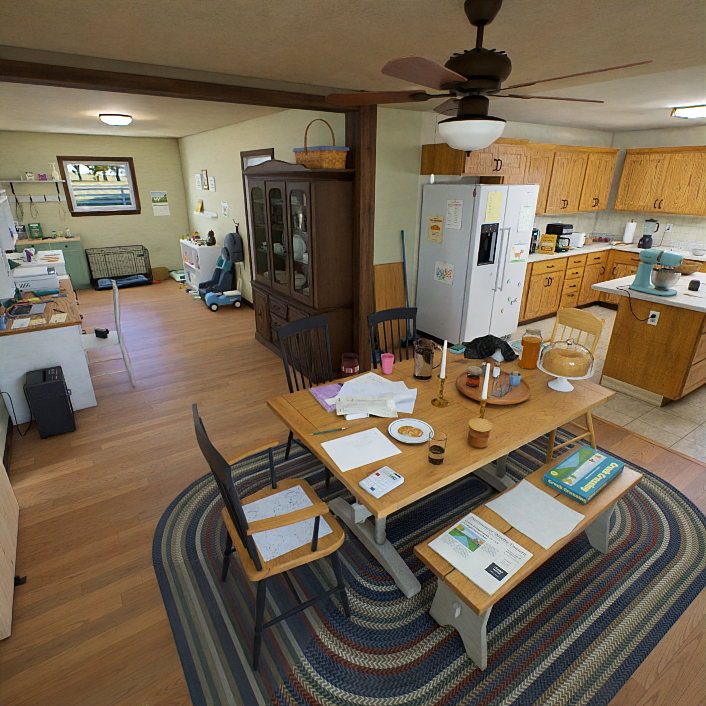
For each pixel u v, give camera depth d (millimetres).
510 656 1760
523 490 2015
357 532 2295
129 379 4137
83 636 1834
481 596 1508
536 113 4483
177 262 8438
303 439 1894
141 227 7898
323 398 2199
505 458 2597
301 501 1943
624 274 6048
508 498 1963
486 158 4263
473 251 4263
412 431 1896
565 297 5870
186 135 7139
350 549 2259
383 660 1743
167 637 1831
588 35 1997
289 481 2071
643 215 6237
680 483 2763
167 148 7731
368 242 3769
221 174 6271
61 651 1776
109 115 4612
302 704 1596
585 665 1727
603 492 2007
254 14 1753
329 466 1725
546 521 1833
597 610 1947
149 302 6635
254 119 4981
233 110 4358
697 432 3315
